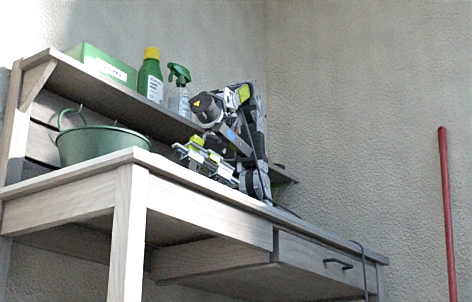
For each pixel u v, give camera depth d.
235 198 1.532
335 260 1.814
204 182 1.451
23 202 1.499
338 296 2.093
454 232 2.107
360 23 2.596
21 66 1.661
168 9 2.353
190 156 1.616
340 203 2.390
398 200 2.258
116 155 1.319
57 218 1.407
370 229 2.286
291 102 2.677
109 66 1.780
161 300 1.979
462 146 2.183
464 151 2.173
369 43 2.540
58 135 1.568
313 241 1.821
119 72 1.806
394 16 2.511
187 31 2.415
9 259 1.518
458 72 2.277
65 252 1.661
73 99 1.825
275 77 2.772
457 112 2.232
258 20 2.863
